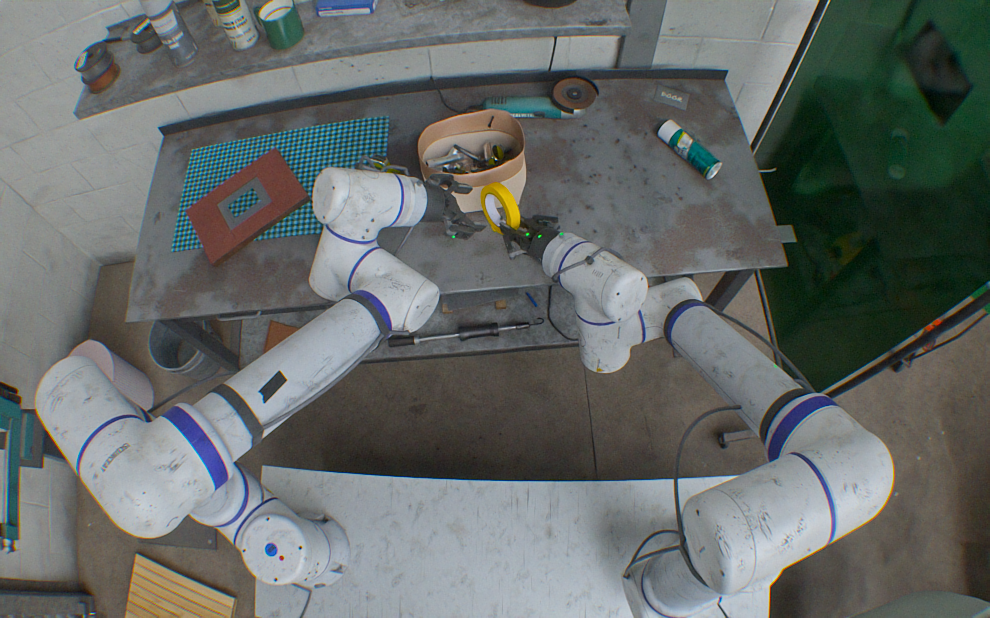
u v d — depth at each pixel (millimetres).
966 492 1965
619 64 1644
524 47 1602
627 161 1572
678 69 1648
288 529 1132
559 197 1531
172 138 1662
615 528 1391
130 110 1578
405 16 1155
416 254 1478
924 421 2105
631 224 1498
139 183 1941
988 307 1475
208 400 749
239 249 1493
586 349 1153
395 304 1002
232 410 749
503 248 1479
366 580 1350
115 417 656
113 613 1858
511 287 1441
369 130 1629
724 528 590
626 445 2135
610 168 1564
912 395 2153
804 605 1862
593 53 1640
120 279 2440
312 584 1297
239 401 760
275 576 1093
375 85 1693
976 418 2089
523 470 2111
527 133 1611
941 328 1006
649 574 1046
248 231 1489
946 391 2149
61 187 1851
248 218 1504
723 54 1642
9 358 1730
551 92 1568
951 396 2138
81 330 2273
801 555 595
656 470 2096
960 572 1828
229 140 1643
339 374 917
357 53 1149
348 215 1003
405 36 1130
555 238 1127
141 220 2174
